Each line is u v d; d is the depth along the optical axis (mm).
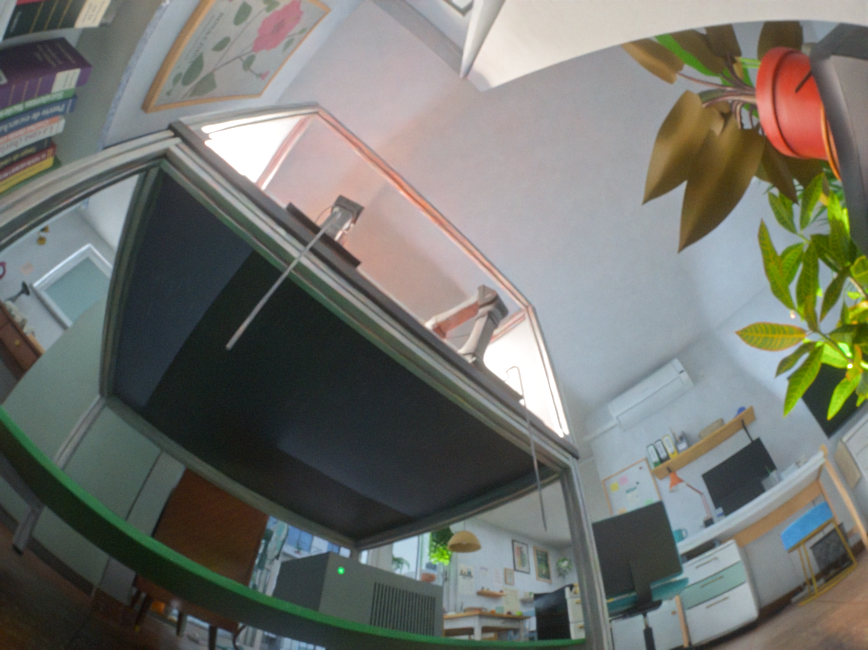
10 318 859
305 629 372
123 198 1733
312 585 577
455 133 2072
